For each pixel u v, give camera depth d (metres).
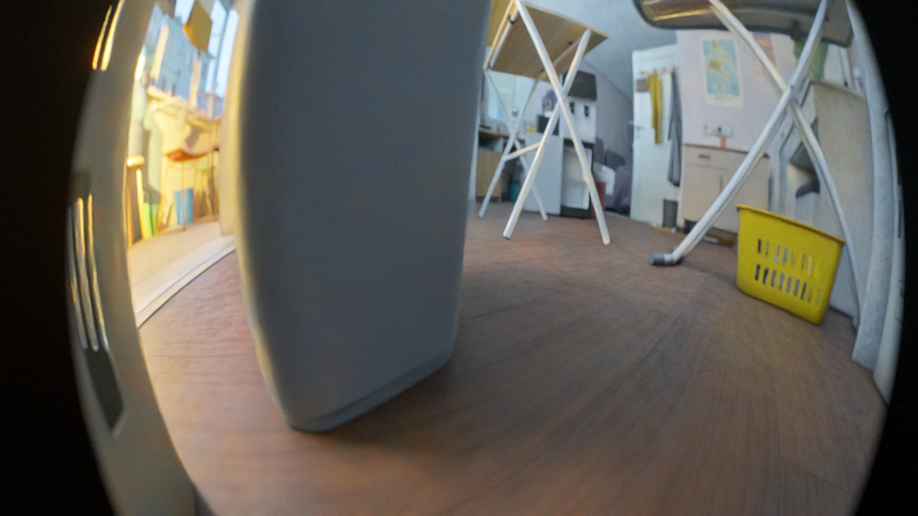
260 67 0.074
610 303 0.394
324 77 0.103
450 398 0.195
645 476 0.116
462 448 0.151
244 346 0.183
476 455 0.146
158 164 0.621
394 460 0.133
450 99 0.180
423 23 0.144
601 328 0.314
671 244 1.179
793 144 0.532
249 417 0.116
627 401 0.186
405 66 0.143
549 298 0.407
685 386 0.188
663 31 2.743
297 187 0.105
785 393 0.112
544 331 0.307
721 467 0.095
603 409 0.182
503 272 0.524
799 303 0.251
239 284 0.315
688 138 1.994
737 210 0.532
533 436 0.162
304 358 0.121
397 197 0.161
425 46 0.150
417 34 0.143
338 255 0.133
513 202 3.739
